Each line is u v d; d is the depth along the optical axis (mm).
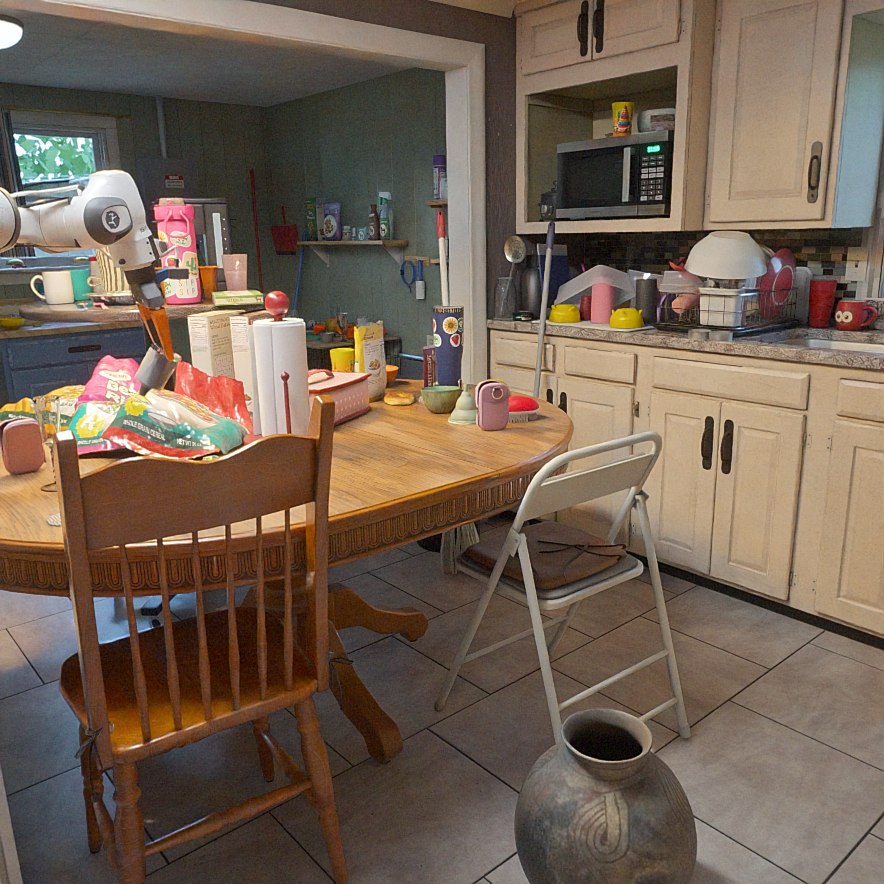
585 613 2691
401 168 4566
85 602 1181
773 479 2504
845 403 2287
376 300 4982
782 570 2531
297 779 1653
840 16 2377
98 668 1229
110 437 1821
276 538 1403
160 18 2297
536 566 1901
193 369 2103
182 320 5426
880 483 2254
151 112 5052
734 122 2683
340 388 2131
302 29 2576
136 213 1549
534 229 3289
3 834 1063
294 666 1531
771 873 1594
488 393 2013
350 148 4899
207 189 5376
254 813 1454
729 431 2581
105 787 1886
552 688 1759
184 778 1911
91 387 2094
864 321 2720
